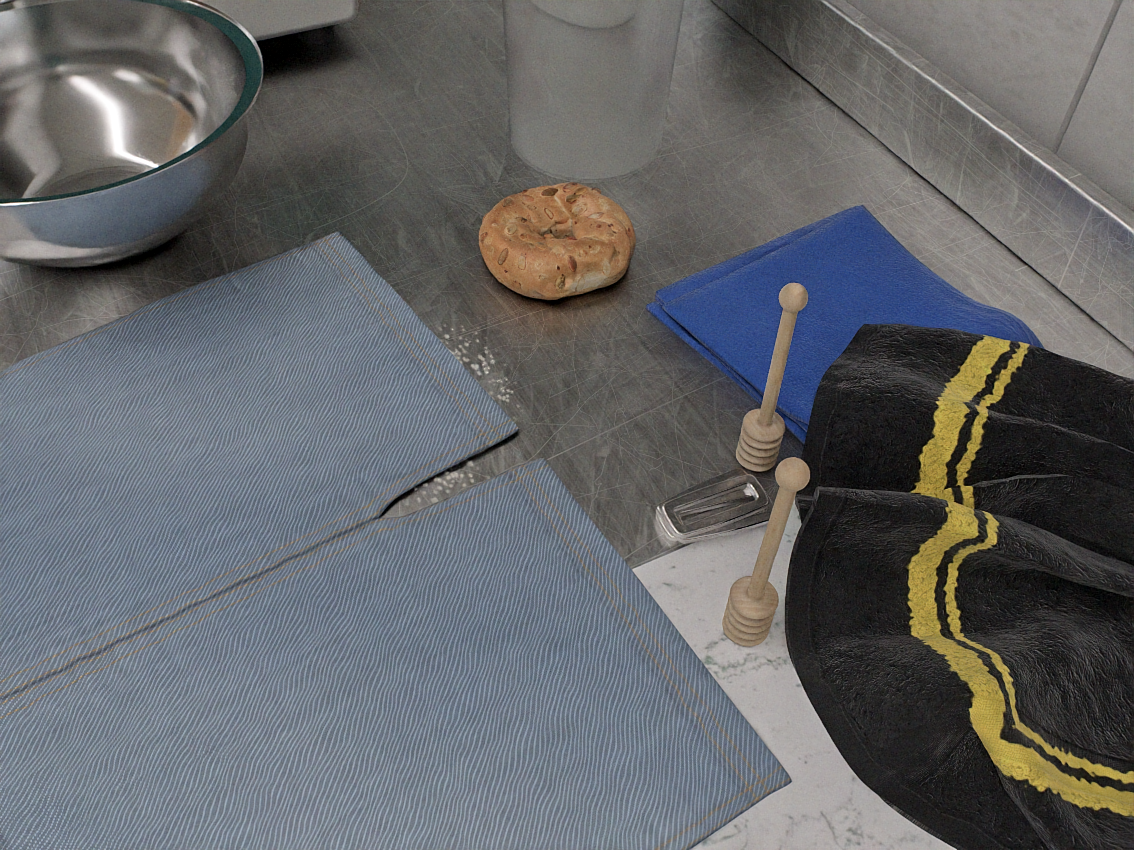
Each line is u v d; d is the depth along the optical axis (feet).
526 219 2.028
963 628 1.526
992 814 1.343
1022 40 2.149
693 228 2.139
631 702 1.433
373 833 1.306
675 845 1.309
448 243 2.082
